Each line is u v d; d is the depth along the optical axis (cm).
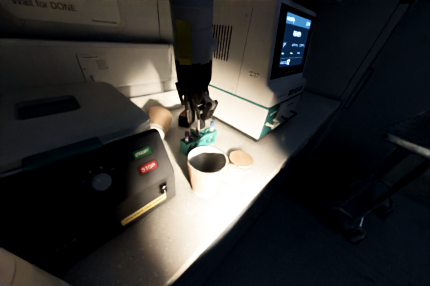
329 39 116.0
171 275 27.9
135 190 29.1
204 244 32.5
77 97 35.0
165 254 30.3
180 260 29.8
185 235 33.4
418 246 125.8
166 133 63.6
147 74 61.2
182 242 32.3
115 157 27.2
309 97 123.2
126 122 29.2
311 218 136.5
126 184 28.2
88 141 24.5
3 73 37.4
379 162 171.9
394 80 144.2
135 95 65.5
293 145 65.6
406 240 128.8
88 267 27.6
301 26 55.2
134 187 29.0
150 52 58.1
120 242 31.2
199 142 57.8
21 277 14.4
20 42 37.1
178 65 28.6
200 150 41.4
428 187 182.9
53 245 22.4
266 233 122.4
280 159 57.3
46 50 40.3
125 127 28.7
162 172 32.6
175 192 38.8
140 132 31.4
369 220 140.4
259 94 55.0
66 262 25.5
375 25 98.5
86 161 24.7
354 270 108.0
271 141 66.4
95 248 28.6
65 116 28.2
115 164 27.2
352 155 187.8
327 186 168.7
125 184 28.1
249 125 63.0
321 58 123.3
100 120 28.5
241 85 59.0
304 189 162.2
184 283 47.9
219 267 102.0
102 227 27.3
